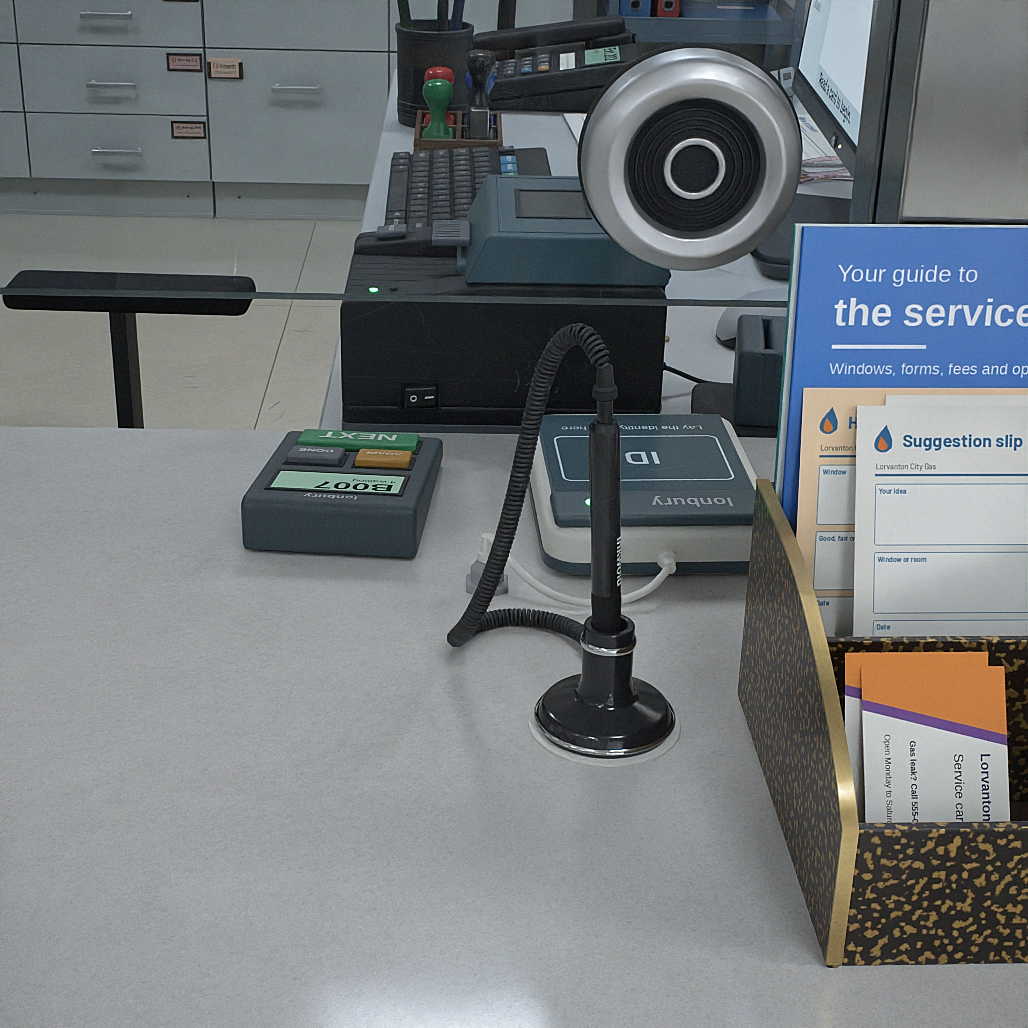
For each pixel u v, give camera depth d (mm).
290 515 887
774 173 711
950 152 690
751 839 687
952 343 711
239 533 921
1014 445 720
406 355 1053
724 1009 598
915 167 693
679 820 697
